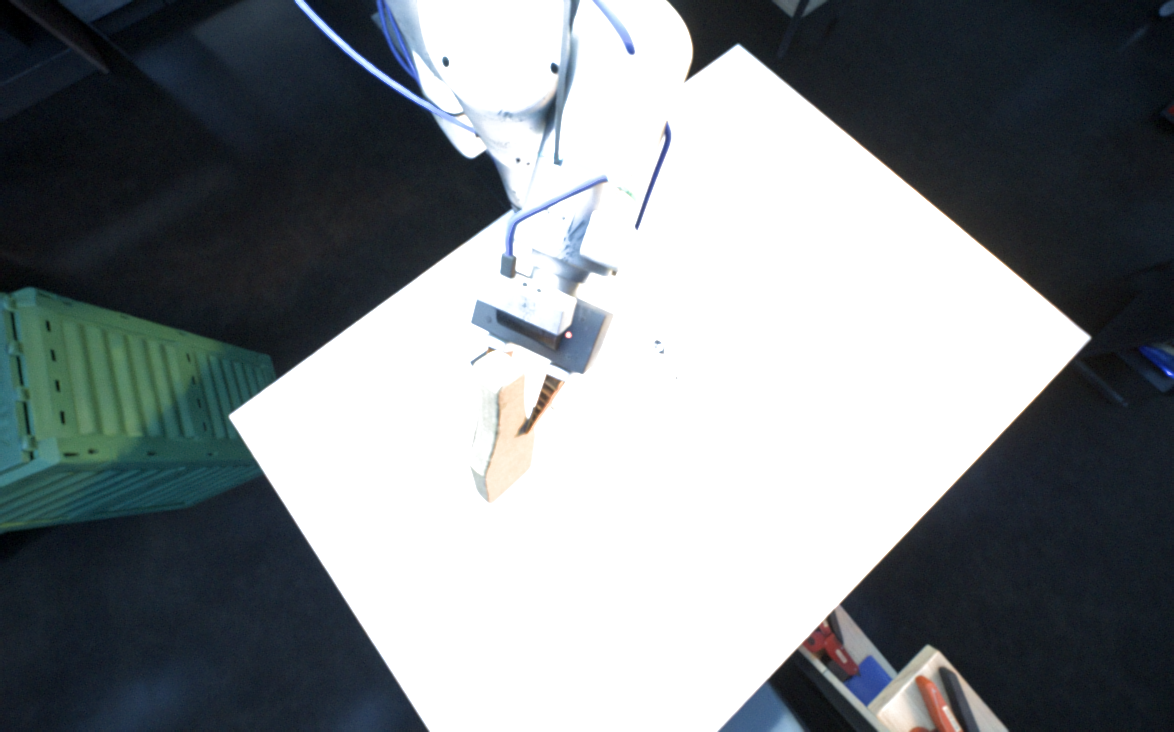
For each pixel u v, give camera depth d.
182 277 1.917
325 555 0.793
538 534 0.798
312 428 0.850
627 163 0.270
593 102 0.249
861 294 0.905
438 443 0.840
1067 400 1.737
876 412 0.845
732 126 1.011
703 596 0.769
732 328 0.890
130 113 2.138
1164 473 1.664
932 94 2.108
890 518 0.797
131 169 2.058
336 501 0.816
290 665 1.541
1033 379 0.857
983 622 1.548
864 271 0.918
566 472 0.824
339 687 1.522
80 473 1.068
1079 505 1.640
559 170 0.267
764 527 0.796
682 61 0.259
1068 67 2.138
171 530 1.657
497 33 0.226
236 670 1.539
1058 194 1.966
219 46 2.235
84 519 1.331
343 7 2.289
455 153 2.058
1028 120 2.065
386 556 0.792
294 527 1.655
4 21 2.053
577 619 0.763
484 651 0.752
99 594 1.605
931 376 0.861
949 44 2.181
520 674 0.743
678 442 0.835
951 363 0.867
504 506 0.810
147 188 2.031
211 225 1.979
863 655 1.115
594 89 0.247
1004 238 1.915
